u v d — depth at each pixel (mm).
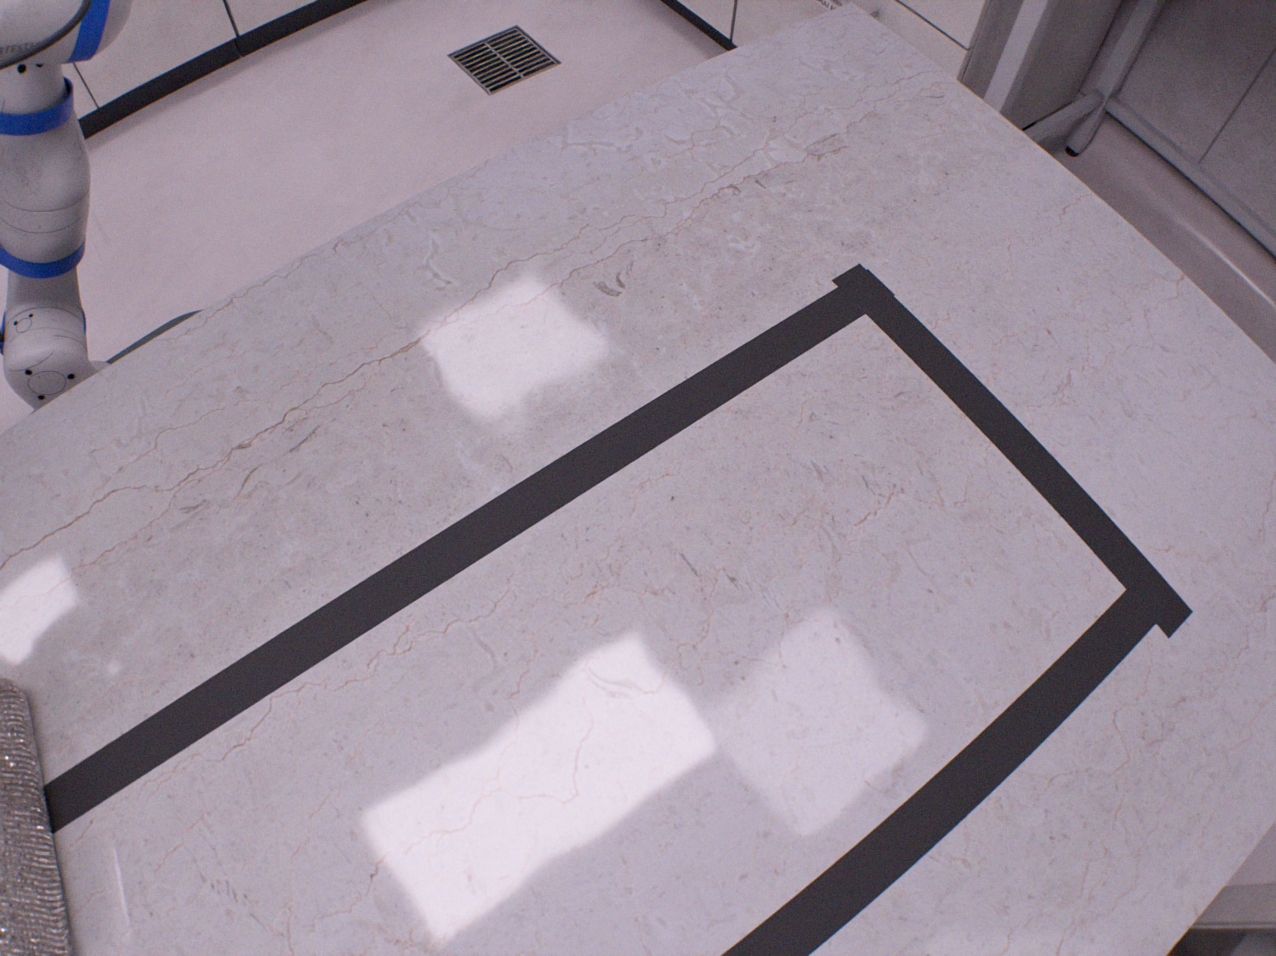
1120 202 1756
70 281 814
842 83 800
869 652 555
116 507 594
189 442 618
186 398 635
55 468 608
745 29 1734
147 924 471
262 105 1851
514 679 546
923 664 552
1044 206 735
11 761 468
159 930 470
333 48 1941
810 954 474
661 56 1921
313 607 565
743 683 546
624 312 672
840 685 546
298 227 1681
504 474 609
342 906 483
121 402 634
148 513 593
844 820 509
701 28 1960
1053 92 1656
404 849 499
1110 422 635
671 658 553
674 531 592
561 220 713
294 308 672
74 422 626
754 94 789
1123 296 691
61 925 452
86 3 449
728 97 786
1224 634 559
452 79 1881
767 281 687
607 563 581
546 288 681
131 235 1680
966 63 1338
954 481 611
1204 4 1395
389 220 713
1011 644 558
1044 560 584
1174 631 560
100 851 489
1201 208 1670
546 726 533
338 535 587
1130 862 492
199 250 1657
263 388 639
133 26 1629
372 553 582
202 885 484
